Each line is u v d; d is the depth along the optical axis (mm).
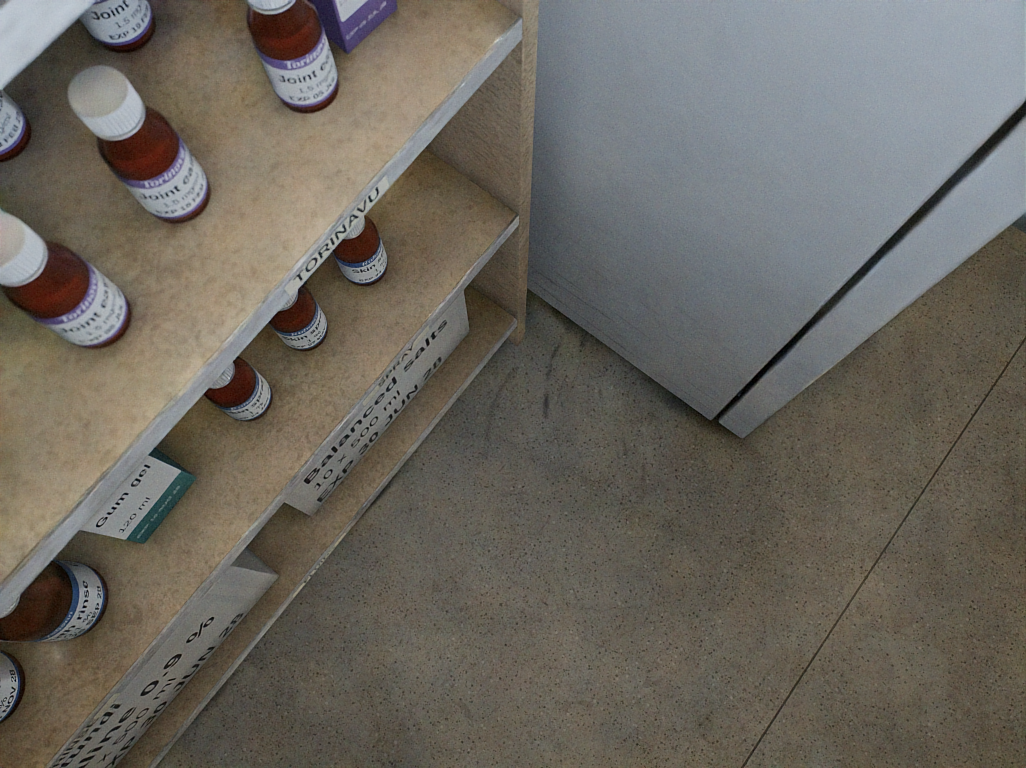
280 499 828
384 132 585
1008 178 534
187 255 562
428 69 598
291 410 844
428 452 1280
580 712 1189
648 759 1175
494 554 1243
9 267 440
